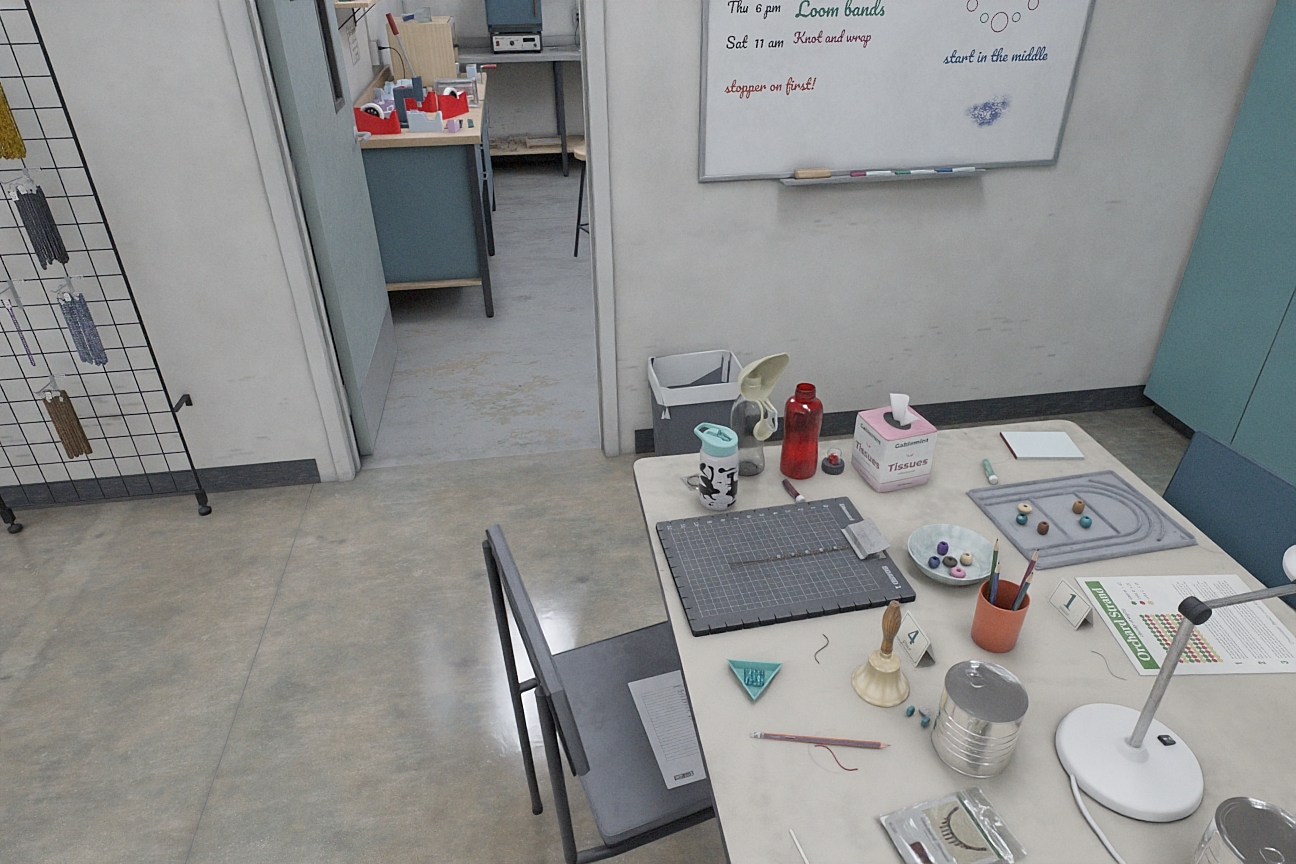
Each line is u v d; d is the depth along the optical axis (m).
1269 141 2.643
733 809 1.044
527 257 4.993
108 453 2.785
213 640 2.308
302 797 1.887
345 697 2.133
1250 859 0.874
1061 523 1.533
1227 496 1.613
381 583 2.505
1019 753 1.112
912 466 1.615
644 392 2.993
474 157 3.804
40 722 2.072
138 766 1.961
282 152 2.435
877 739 1.133
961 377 3.181
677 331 2.889
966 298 3.005
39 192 2.205
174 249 2.484
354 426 3.030
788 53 2.464
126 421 2.737
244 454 2.867
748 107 2.526
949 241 2.878
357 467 3.013
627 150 2.546
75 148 2.305
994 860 0.980
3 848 1.787
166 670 2.215
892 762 1.102
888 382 3.139
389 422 3.326
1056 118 2.699
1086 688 1.206
